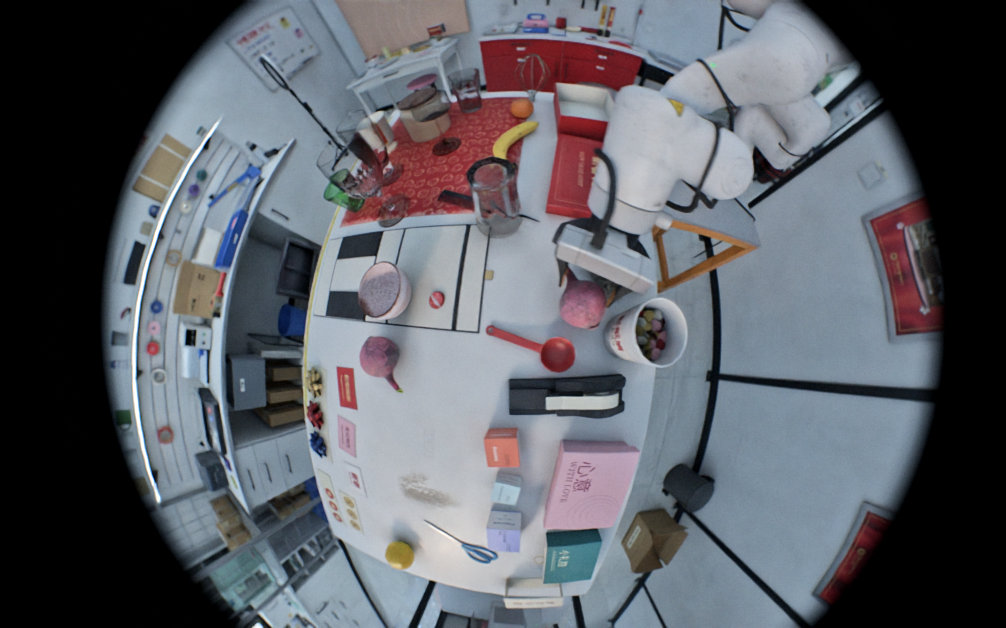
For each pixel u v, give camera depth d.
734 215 0.415
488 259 0.376
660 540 0.837
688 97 0.114
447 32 0.755
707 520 0.678
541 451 0.332
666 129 0.095
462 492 0.322
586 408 0.282
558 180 0.363
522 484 0.323
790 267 0.522
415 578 0.925
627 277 0.175
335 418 0.343
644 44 0.724
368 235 0.387
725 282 1.068
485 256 0.374
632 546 0.845
